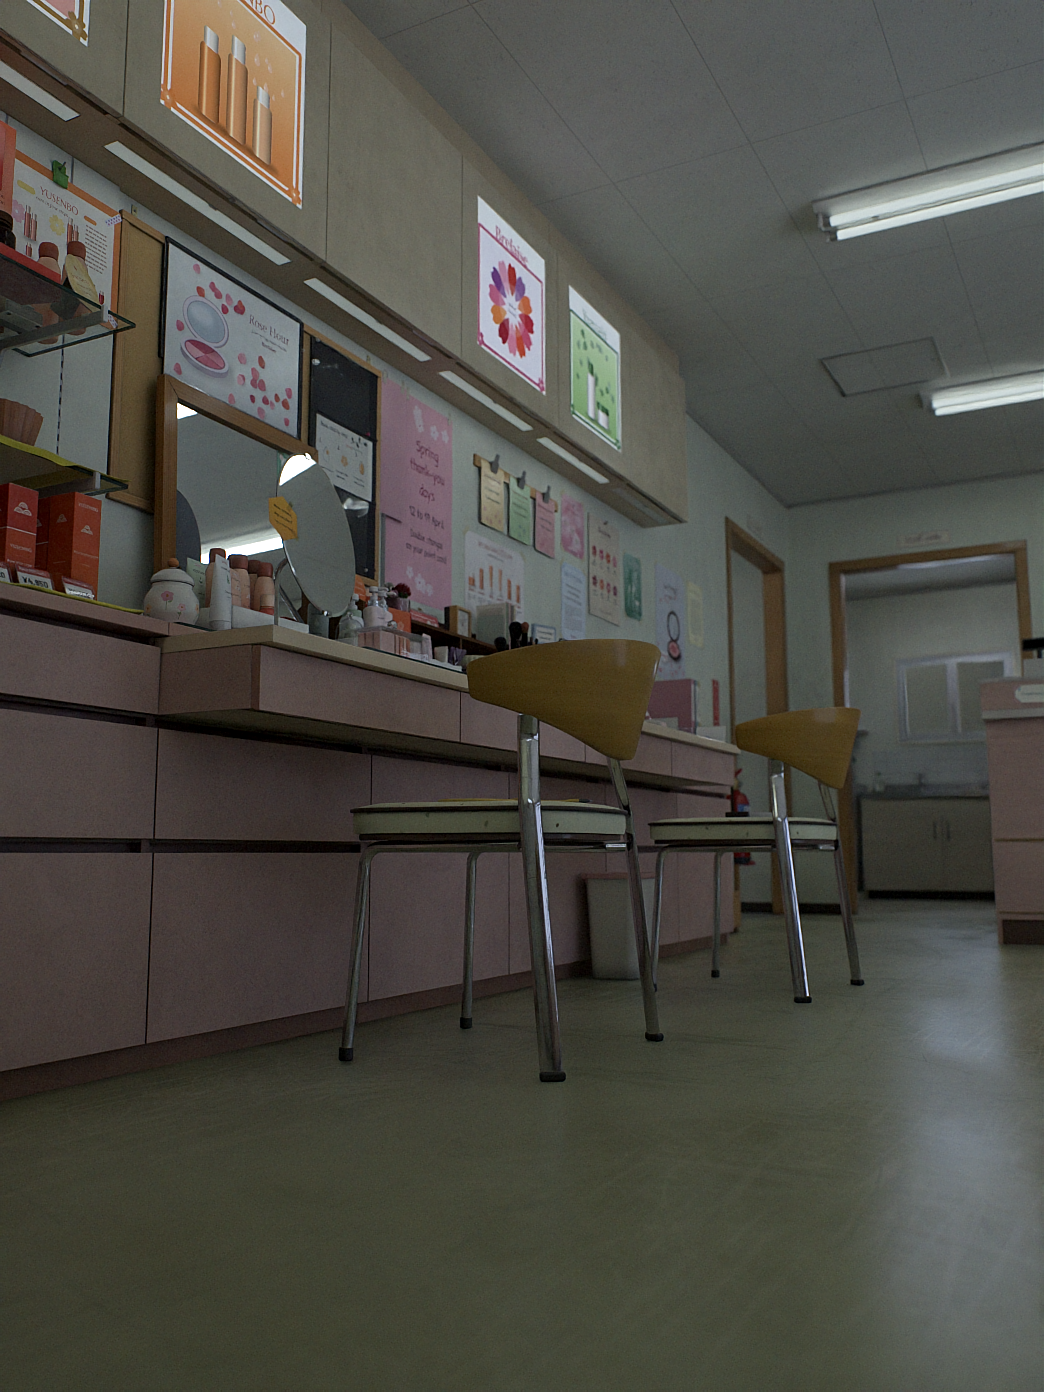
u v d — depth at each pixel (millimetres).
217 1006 2091
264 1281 989
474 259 3451
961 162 3680
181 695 1993
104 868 1885
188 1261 1038
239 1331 886
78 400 2341
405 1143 1460
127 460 2449
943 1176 1305
